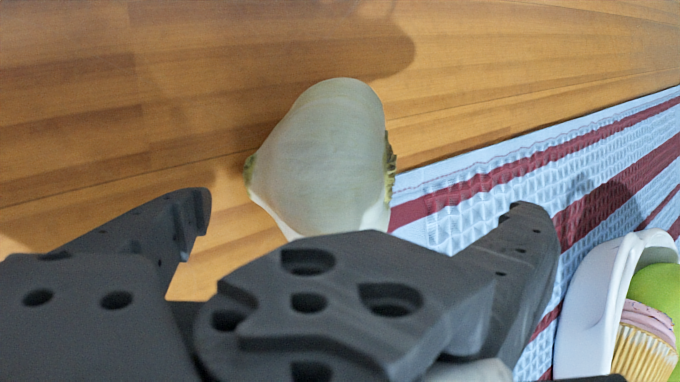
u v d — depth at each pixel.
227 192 0.140
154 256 0.095
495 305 0.066
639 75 0.384
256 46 0.142
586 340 0.261
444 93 0.202
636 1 0.377
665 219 0.462
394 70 0.181
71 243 0.087
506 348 0.068
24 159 0.104
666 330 0.262
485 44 0.221
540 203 0.259
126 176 0.120
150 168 0.124
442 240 0.203
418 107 0.192
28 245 0.105
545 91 0.263
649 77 0.406
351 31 0.166
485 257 0.081
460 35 0.207
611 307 0.235
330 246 0.054
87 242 0.087
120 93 0.118
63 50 0.107
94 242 0.087
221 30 0.134
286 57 0.150
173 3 0.124
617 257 0.237
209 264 0.138
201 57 0.131
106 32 0.114
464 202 0.212
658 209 0.438
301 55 0.153
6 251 0.102
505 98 0.235
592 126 0.304
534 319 0.082
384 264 0.051
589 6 0.303
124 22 0.116
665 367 0.254
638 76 0.382
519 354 0.078
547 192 0.264
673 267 0.319
